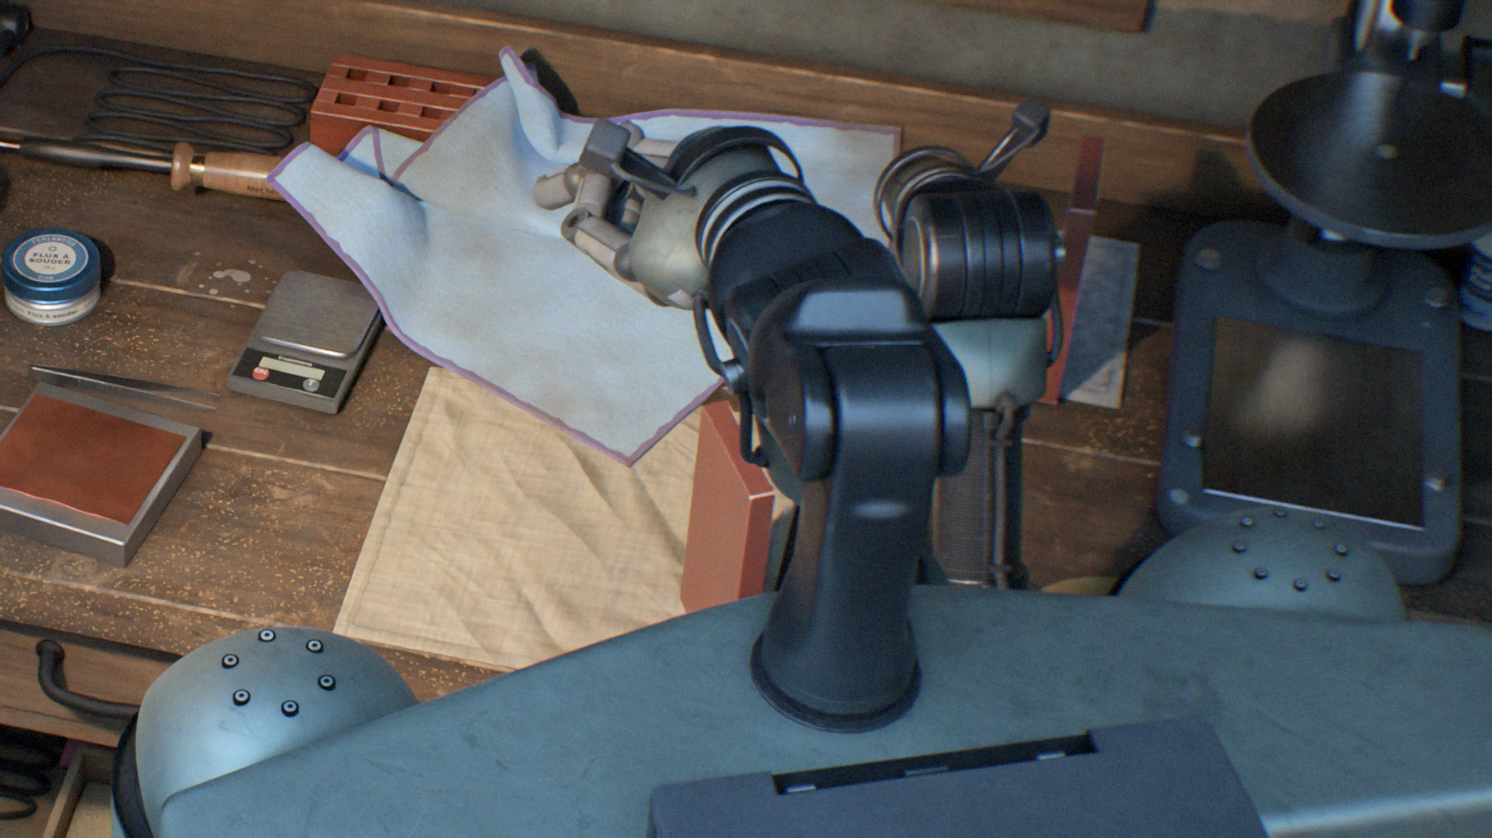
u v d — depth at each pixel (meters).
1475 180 1.941
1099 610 1.307
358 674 1.309
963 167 1.902
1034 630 1.299
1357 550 1.362
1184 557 1.369
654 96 2.360
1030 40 2.271
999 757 1.182
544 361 2.172
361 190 2.223
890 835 1.139
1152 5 2.227
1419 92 2.009
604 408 2.133
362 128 2.315
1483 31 2.169
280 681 1.295
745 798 1.153
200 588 2.013
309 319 2.180
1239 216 2.289
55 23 2.466
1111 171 2.294
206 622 2.005
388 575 2.019
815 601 1.226
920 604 1.310
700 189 1.473
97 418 2.097
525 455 2.104
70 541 2.030
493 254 2.258
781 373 1.217
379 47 2.398
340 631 1.982
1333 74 2.024
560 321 2.203
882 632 1.228
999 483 1.790
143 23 2.444
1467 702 1.268
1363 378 2.111
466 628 1.984
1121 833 1.140
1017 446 1.800
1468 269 2.184
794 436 1.193
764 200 1.438
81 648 2.120
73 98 2.407
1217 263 2.204
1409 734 1.255
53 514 2.032
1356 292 2.163
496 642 1.975
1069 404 2.144
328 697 1.294
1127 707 1.267
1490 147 1.966
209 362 2.177
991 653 1.289
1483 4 2.156
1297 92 2.009
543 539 2.044
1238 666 1.283
